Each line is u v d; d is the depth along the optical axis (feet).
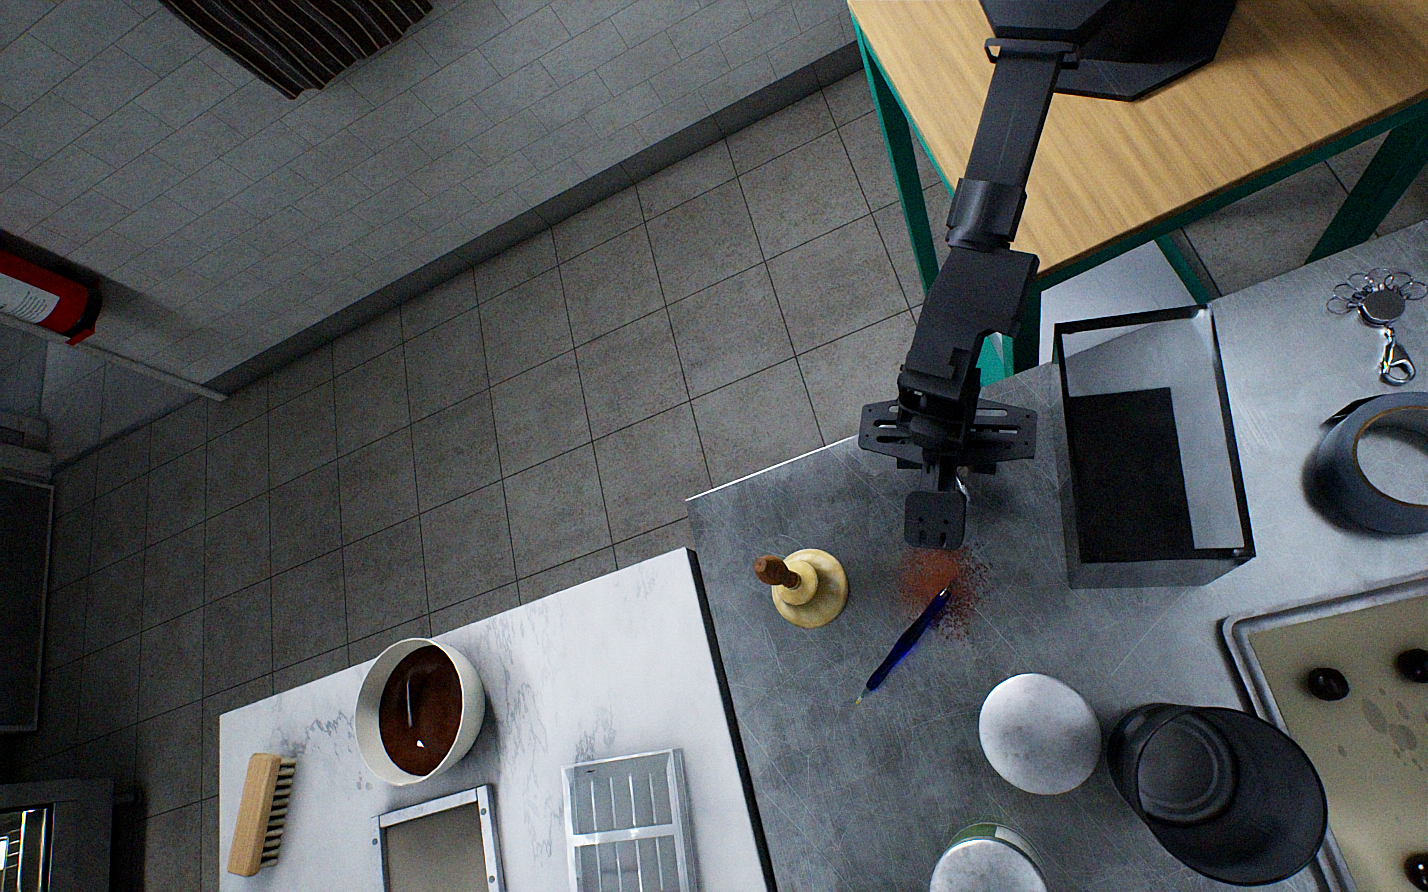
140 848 7.293
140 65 5.090
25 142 5.362
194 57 5.136
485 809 2.738
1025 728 1.959
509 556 6.638
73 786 6.730
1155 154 2.476
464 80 5.824
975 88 2.784
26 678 8.379
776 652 2.550
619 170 7.083
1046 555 2.328
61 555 9.026
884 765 2.333
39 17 4.655
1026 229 2.566
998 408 2.111
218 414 8.652
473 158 6.526
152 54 5.045
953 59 2.852
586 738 2.713
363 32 4.992
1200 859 1.610
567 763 2.713
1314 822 1.458
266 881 3.050
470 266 7.763
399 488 7.322
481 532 6.819
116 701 7.978
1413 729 1.896
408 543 7.095
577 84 6.115
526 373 7.131
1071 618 2.256
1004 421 2.094
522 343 7.251
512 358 7.246
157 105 5.374
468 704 2.690
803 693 2.481
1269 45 2.438
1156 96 2.528
